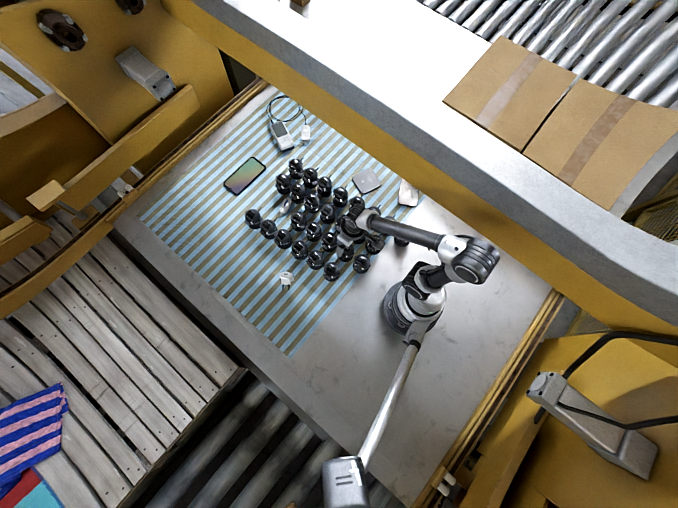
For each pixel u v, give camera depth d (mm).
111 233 1407
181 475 1203
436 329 1116
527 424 881
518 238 713
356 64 710
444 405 1042
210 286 1158
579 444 792
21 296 1154
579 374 938
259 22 750
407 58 1493
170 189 1276
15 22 846
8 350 1226
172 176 1295
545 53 1518
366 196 1272
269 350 1092
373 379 1065
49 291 1287
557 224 601
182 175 1295
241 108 1399
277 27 744
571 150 1051
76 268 1311
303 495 1190
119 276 1302
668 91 1432
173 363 1201
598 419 680
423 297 836
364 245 1208
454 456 979
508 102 1111
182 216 1240
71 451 1115
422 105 676
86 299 1289
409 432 1017
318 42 730
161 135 1253
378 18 1576
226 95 1463
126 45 1005
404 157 771
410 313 944
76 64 944
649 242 585
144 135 1192
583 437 719
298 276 1170
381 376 1068
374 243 889
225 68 1466
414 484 972
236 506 1179
